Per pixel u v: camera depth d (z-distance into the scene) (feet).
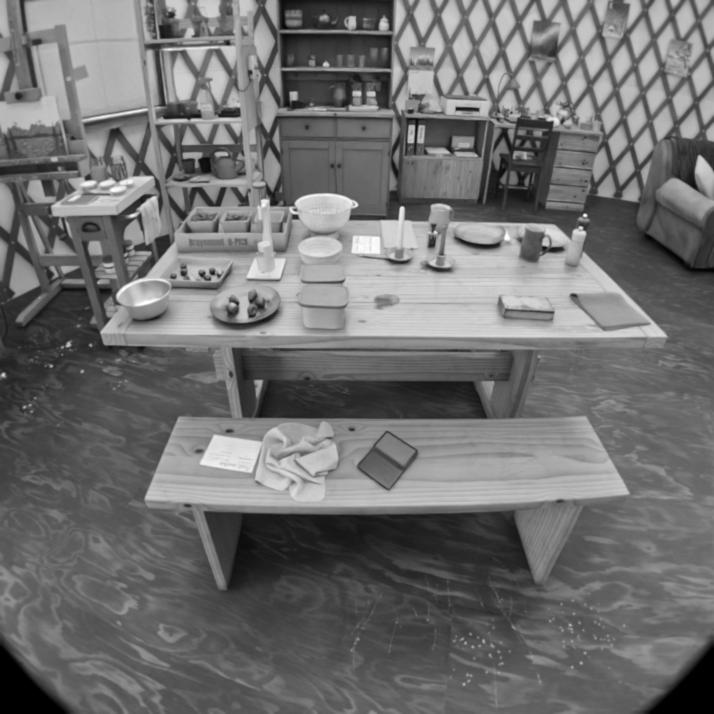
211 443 3.820
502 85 14.483
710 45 12.253
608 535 4.608
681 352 7.578
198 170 10.847
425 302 4.041
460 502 3.382
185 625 3.779
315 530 4.708
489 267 4.700
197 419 4.067
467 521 4.825
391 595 4.121
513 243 5.284
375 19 11.200
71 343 7.442
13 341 7.411
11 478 4.965
